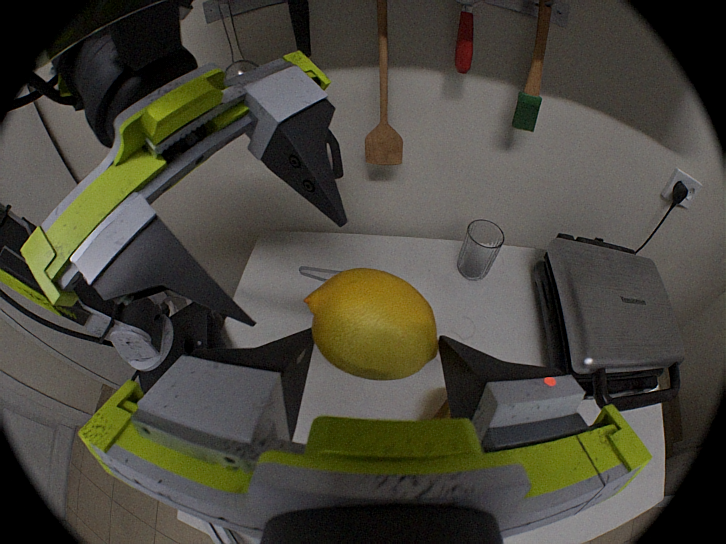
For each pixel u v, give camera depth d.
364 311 0.105
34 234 0.058
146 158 0.090
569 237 0.416
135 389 0.072
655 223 0.405
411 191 0.503
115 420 0.056
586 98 0.273
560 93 0.285
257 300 0.489
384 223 0.580
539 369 0.087
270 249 0.560
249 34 0.281
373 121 0.398
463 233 0.571
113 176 0.081
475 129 0.379
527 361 0.388
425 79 0.328
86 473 0.727
